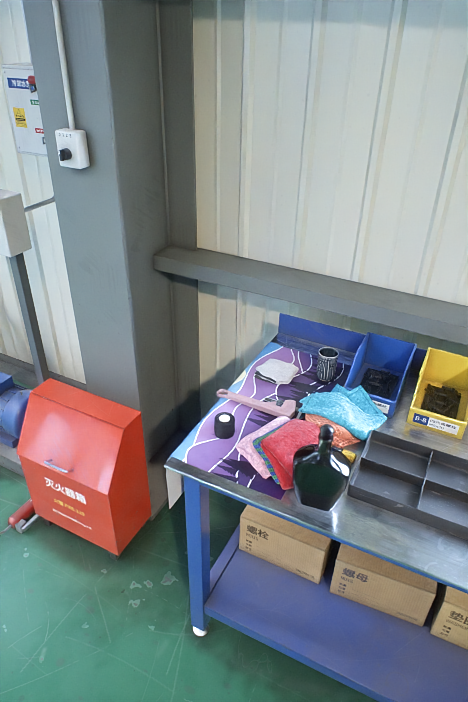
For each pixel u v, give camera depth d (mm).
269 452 1253
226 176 1864
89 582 1909
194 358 2307
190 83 1699
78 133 1428
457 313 1632
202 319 2247
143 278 1965
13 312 2852
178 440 2525
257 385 1589
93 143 1462
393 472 1267
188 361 2333
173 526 2129
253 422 1443
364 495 1200
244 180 1822
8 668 1646
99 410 1805
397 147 1558
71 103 1418
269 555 1754
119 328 1789
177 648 1714
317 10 1463
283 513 1181
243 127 1730
